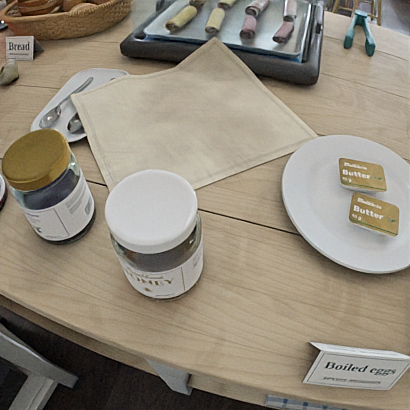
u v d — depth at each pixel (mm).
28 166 277
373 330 287
